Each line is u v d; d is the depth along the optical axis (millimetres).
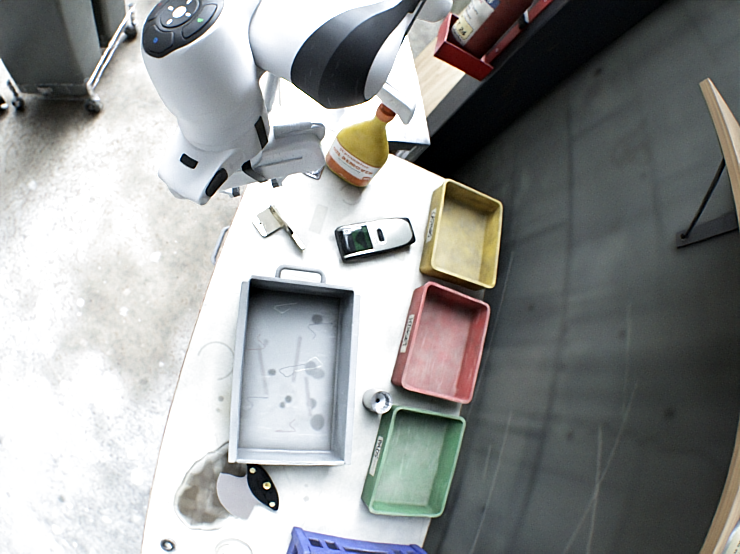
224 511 569
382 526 649
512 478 571
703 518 223
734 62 292
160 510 533
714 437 267
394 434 691
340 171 739
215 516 561
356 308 643
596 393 481
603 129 616
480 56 838
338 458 608
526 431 590
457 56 828
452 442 688
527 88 846
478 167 1108
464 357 762
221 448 595
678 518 260
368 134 616
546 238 716
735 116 311
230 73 257
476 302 741
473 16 729
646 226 477
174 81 238
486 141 1100
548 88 819
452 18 846
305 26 256
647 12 487
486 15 703
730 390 270
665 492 300
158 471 550
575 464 462
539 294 687
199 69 234
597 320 529
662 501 297
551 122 796
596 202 601
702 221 373
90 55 1102
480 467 661
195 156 344
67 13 796
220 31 221
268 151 412
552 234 701
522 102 898
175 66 225
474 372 710
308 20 254
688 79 405
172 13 213
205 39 217
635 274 479
